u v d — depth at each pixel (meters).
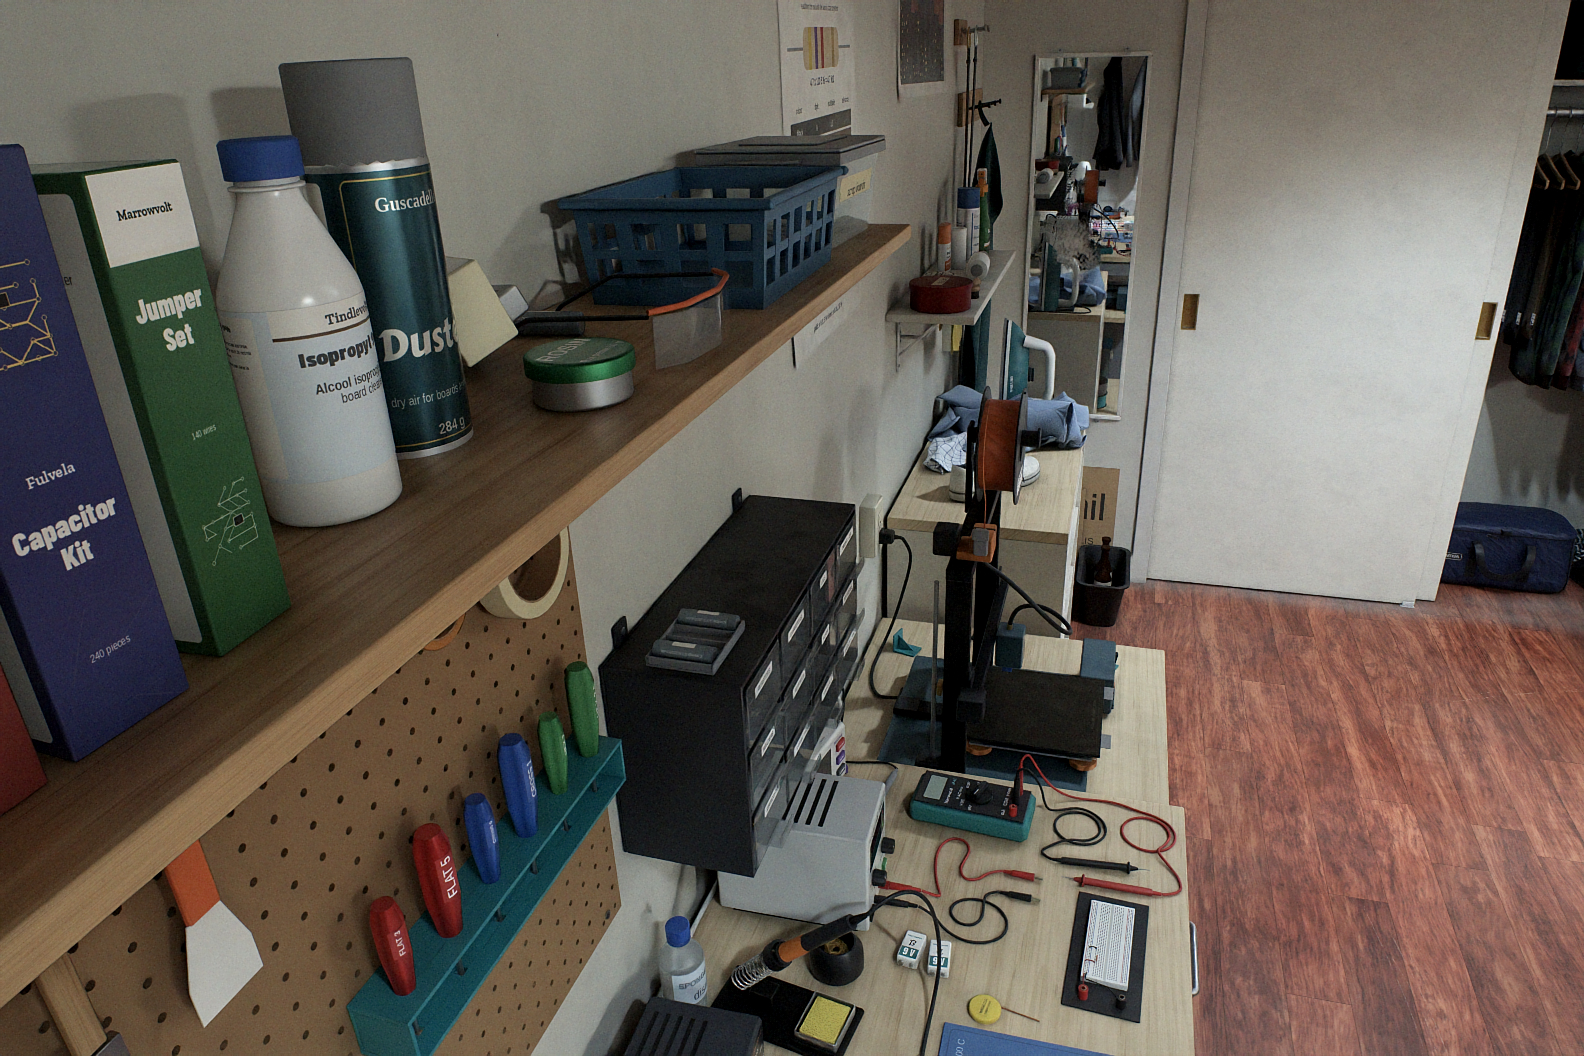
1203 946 2.241
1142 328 3.432
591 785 0.941
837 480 1.930
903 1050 1.157
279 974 0.616
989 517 1.761
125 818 0.291
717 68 1.209
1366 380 3.308
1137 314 3.419
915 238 2.445
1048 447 2.699
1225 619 3.519
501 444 0.573
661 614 1.145
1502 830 2.526
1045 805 1.492
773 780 1.192
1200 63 3.065
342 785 0.658
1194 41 3.047
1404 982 2.127
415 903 0.743
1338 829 2.558
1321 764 2.793
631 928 1.189
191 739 0.326
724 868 1.111
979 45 3.155
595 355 0.621
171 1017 0.541
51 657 0.304
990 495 1.842
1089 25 3.122
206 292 0.352
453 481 0.524
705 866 1.118
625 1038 1.199
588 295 0.932
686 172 1.061
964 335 3.158
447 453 0.562
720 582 1.210
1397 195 3.075
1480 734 2.882
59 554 0.303
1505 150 2.947
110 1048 0.474
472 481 0.523
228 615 0.373
